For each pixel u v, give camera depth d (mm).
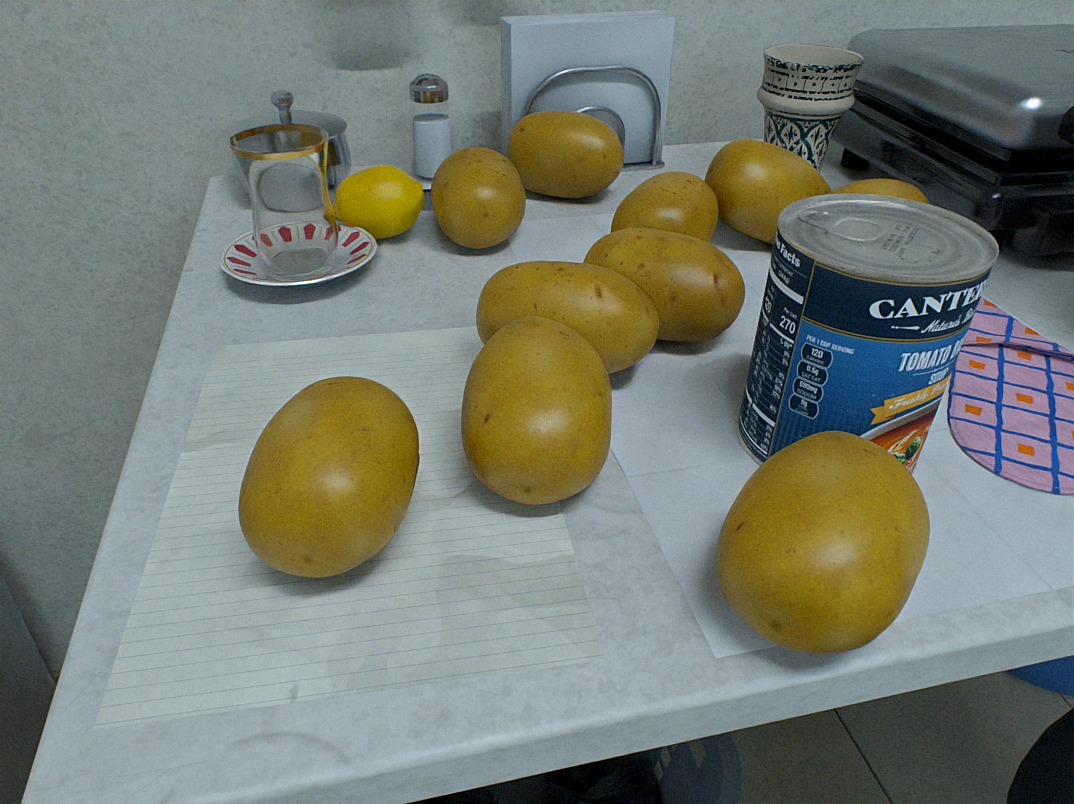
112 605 306
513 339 352
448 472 372
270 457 293
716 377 441
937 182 586
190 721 266
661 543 335
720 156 555
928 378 325
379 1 684
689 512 351
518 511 351
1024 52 602
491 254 573
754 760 1040
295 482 280
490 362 345
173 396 422
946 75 570
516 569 322
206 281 534
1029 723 1087
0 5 624
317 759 255
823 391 333
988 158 567
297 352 459
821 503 267
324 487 279
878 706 1107
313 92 714
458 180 544
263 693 274
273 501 280
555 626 299
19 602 974
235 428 399
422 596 310
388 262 560
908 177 618
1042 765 537
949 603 309
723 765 785
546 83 656
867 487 273
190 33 665
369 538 290
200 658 286
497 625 299
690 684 279
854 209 357
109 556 327
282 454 290
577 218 629
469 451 333
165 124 701
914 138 624
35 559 942
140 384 842
